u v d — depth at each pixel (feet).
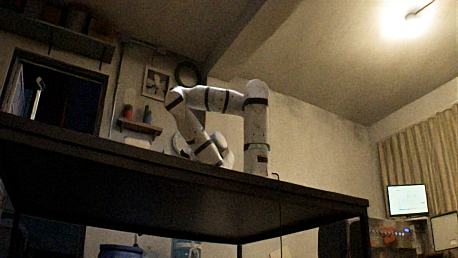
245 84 13.805
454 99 13.222
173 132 11.295
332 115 16.334
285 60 12.777
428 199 13.237
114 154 3.313
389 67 12.928
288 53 12.398
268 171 4.529
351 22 10.820
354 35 11.378
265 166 4.540
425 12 10.136
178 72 12.019
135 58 11.410
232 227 6.820
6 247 10.870
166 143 11.020
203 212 5.582
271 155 13.315
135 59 11.397
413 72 13.146
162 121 11.203
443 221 11.419
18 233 12.597
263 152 4.605
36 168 3.809
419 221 12.541
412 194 12.677
